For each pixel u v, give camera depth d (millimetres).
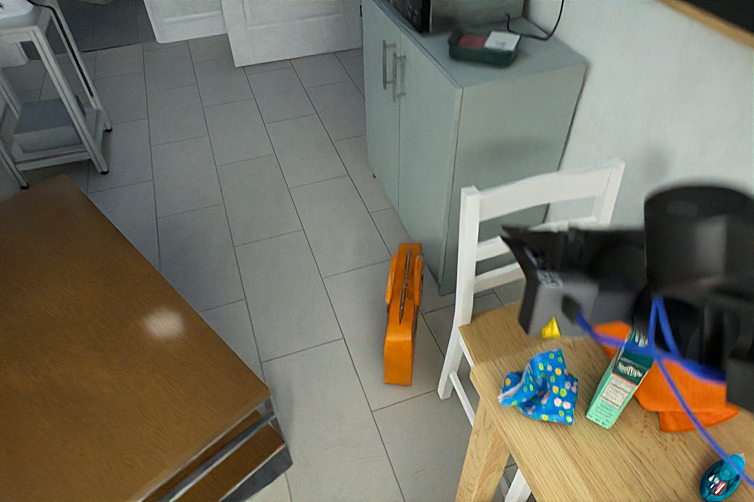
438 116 1509
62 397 1210
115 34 3715
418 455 1545
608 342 306
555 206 1801
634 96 1337
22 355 1293
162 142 2736
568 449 792
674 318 333
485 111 1435
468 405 1445
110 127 2796
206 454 1394
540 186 1139
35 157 2404
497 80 1381
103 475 1082
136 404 1194
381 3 1779
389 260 2107
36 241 1581
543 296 341
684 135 1221
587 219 1240
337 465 1529
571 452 789
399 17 1687
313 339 1843
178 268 2097
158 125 2854
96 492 1058
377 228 2242
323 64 3330
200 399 1200
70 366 1268
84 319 1369
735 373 295
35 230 1616
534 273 351
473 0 1543
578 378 877
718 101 1117
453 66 1441
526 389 816
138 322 1359
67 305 1403
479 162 1559
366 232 2225
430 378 1726
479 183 1621
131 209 2359
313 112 2921
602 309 356
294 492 1477
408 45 1590
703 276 302
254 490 1454
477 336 1294
